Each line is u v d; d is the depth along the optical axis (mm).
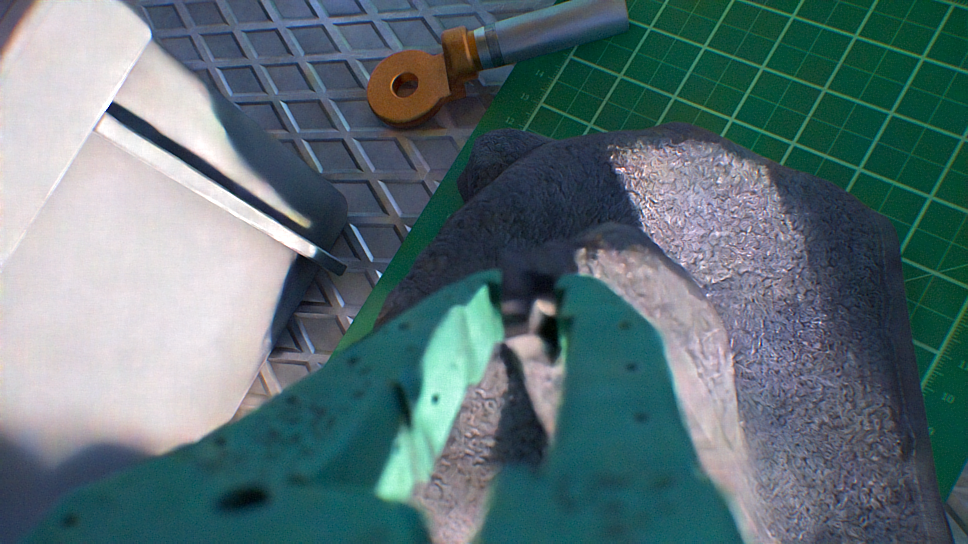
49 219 197
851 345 238
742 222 239
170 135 219
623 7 290
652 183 221
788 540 203
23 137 170
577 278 110
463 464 150
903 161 258
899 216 253
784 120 275
